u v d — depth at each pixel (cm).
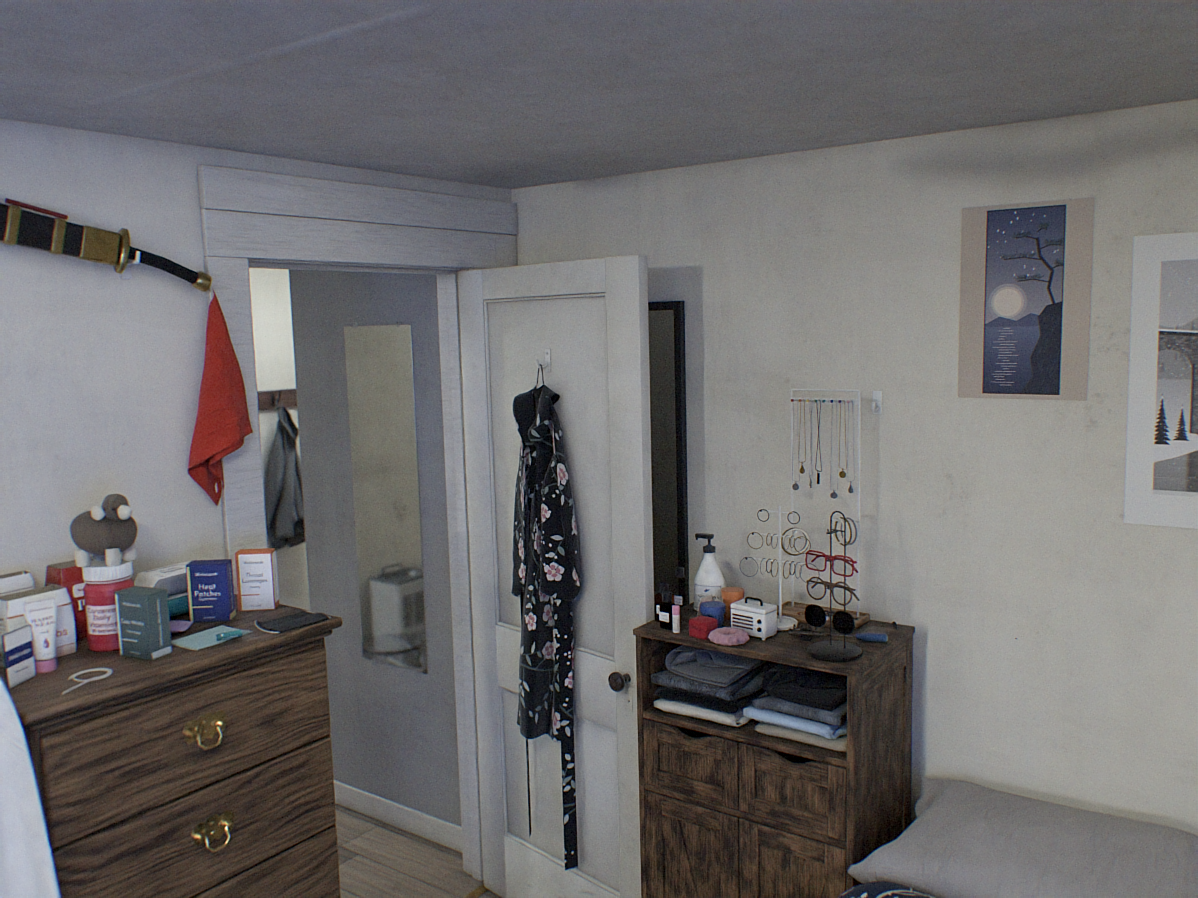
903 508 262.6
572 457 281.6
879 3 144.0
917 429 258.1
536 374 289.0
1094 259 229.8
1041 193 234.7
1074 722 243.8
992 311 243.8
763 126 232.5
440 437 341.9
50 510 215.7
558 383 282.6
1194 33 163.8
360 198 275.0
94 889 182.3
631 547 266.9
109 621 200.6
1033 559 245.0
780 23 152.5
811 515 278.1
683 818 253.3
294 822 217.0
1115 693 237.6
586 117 217.4
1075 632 241.3
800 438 277.4
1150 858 208.6
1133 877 203.8
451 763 357.2
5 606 191.2
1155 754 234.1
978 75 188.6
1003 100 211.1
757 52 168.5
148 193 229.4
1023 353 240.7
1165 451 225.6
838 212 263.8
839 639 242.6
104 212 221.6
